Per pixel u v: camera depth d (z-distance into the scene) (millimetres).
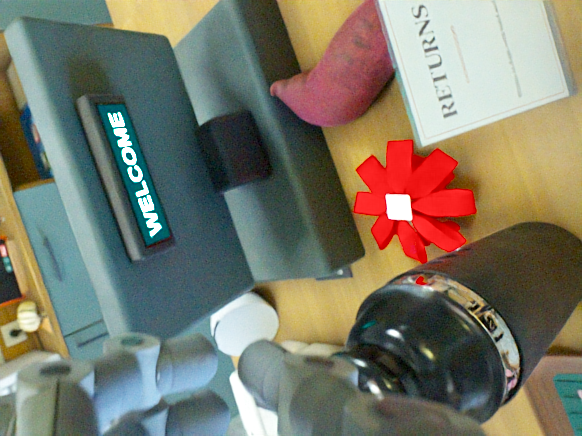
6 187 1776
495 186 444
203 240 519
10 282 1856
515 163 426
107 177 423
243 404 652
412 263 533
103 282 419
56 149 419
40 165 2138
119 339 137
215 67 595
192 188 529
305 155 557
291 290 700
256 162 552
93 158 432
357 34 437
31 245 1800
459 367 286
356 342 325
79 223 422
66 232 1873
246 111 561
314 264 554
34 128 2079
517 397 483
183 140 540
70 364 116
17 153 2160
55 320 1778
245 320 727
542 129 403
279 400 123
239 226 648
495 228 454
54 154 422
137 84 506
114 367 121
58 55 434
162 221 449
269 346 140
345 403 98
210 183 557
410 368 288
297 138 555
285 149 546
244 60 551
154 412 139
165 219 453
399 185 473
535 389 454
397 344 299
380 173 492
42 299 1770
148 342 135
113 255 420
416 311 307
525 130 413
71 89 435
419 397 283
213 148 542
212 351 140
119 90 483
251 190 607
